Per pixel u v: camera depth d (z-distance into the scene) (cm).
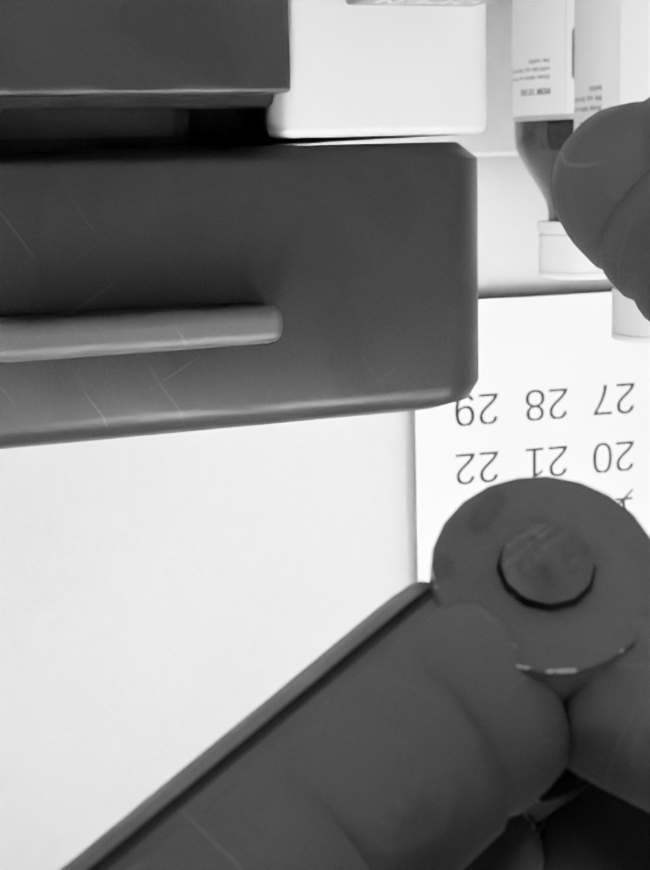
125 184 29.8
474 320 33.5
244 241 30.9
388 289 32.3
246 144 44.3
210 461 56.8
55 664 56.6
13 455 54.8
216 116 44.1
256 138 43.2
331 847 6.5
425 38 31.6
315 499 58.1
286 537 58.1
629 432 60.6
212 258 30.7
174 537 56.9
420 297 32.6
